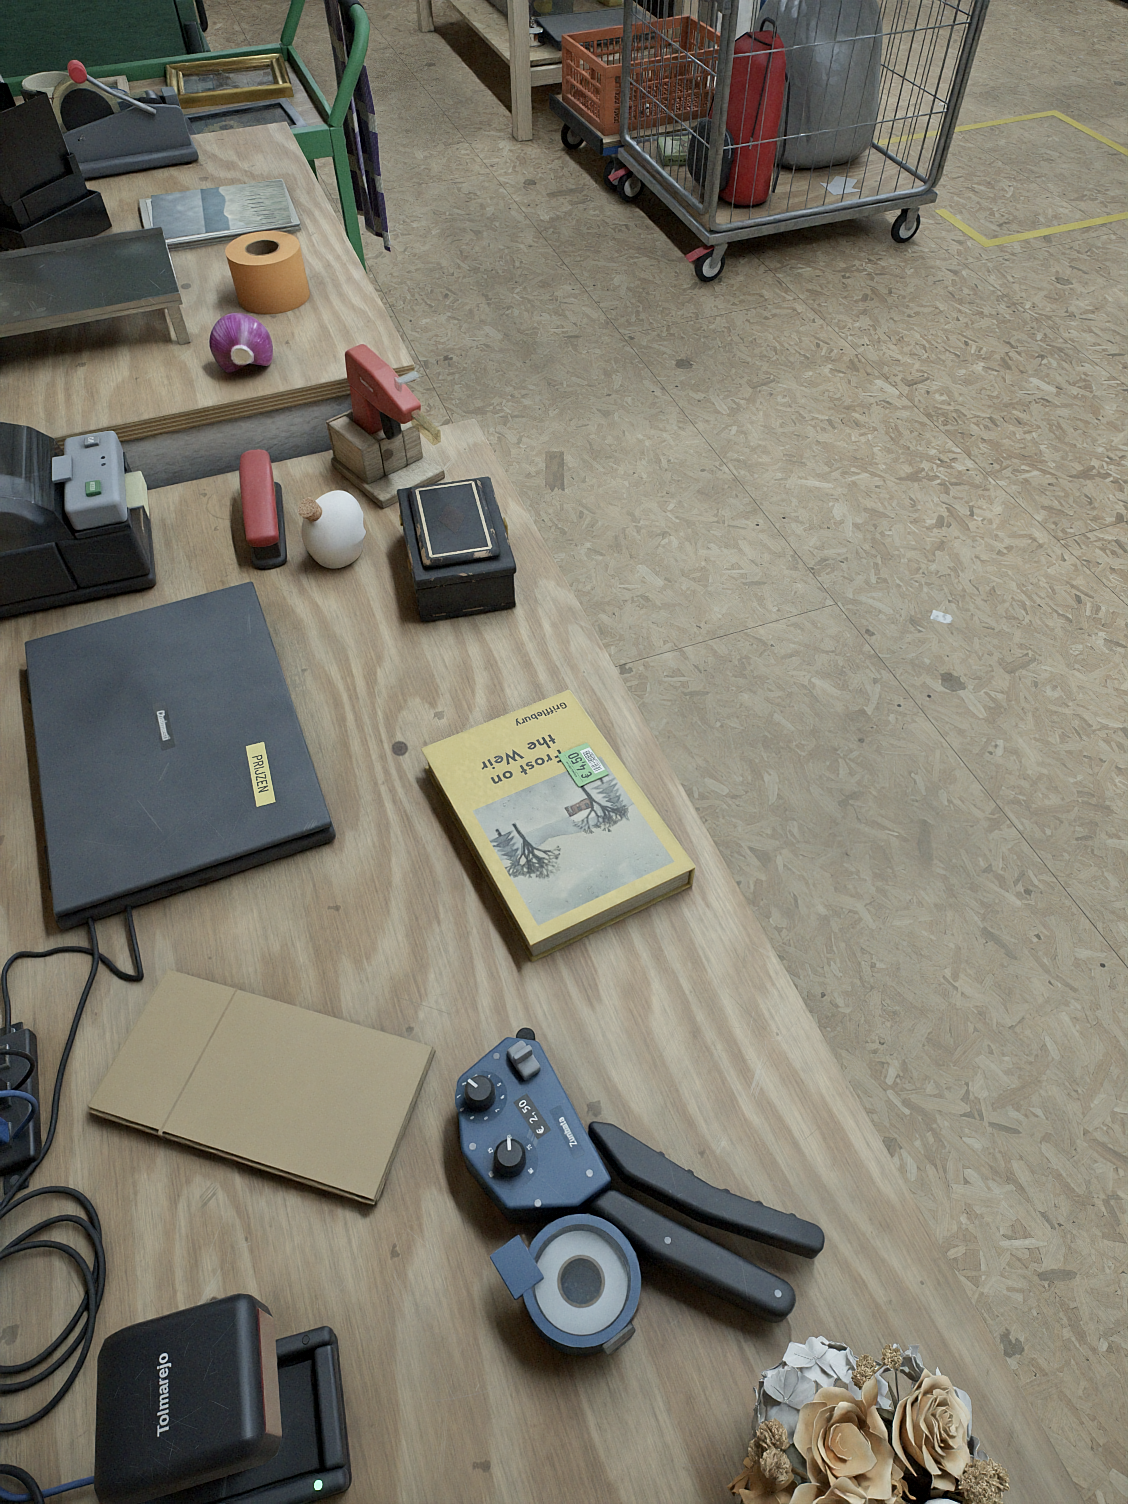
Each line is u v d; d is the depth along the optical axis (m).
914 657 2.051
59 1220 0.654
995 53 4.292
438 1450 0.582
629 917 0.801
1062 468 2.448
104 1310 0.628
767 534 2.299
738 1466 0.576
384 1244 0.651
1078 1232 1.367
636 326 2.887
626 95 3.146
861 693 1.990
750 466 2.462
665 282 3.049
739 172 2.876
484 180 3.521
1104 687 1.995
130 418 1.107
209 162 1.540
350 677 0.967
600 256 3.158
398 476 1.148
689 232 3.257
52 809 0.834
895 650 2.064
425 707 0.943
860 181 3.094
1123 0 4.716
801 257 3.143
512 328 2.885
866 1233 0.653
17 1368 0.603
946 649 2.064
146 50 2.212
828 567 2.226
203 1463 0.413
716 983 0.764
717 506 2.365
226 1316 0.444
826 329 2.868
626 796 0.839
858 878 1.722
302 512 1.007
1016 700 1.975
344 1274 0.640
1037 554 2.248
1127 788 1.838
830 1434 0.468
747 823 1.796
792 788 1.844
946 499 2.375
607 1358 0.610
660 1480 0.572
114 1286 0.637
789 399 2.645
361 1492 0.570
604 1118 0.701
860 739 1.916
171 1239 0.654
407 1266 0.643
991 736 1.918
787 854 1.754
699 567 2.230
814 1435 0.465
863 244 3.195
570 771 0.854
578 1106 0.706
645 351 2.801
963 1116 1.467
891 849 1.759
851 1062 1.519
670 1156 0.684
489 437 2.548
